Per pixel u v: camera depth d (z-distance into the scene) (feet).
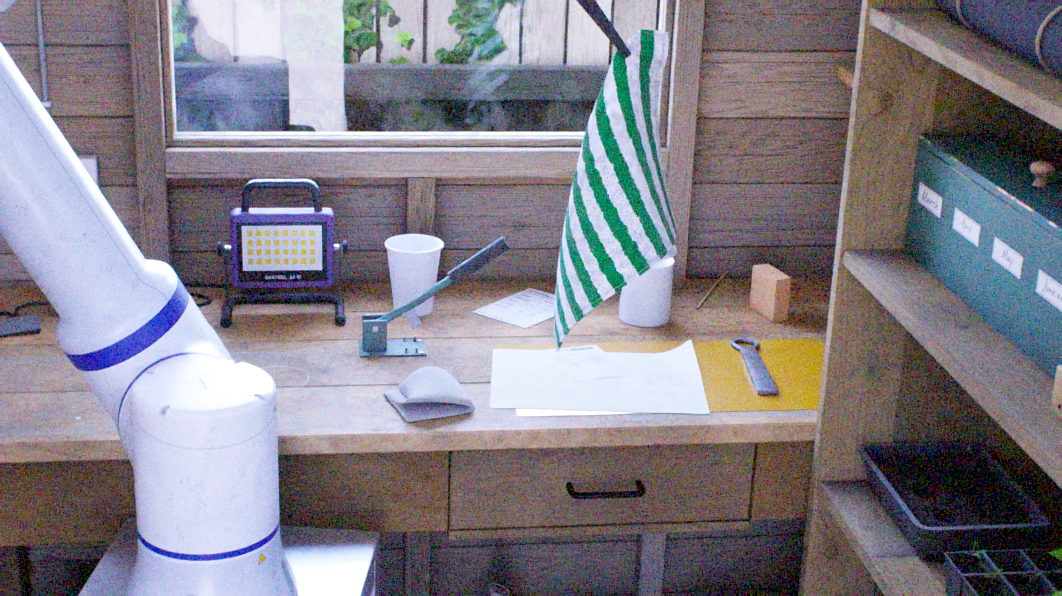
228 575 5.663
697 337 7.841
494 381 7.220
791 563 9.588
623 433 6.817
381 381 7.187
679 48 8.199
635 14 10.864
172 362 5.886
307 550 6.439
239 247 7.738
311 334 7.697
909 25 5.781
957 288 5.962
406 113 10.892
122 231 5.926
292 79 10.533
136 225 8.294
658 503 7.050
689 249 8.766
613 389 7.181
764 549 9.526
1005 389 5.146
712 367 7.473
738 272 8.855
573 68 10.776
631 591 9.505
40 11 7.819
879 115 6.286
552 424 6.814
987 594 5.739
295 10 10.486
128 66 7.996
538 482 6.931
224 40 10.540
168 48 7.921
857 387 6.709
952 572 5.894
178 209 8.294
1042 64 4.967
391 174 8.231
